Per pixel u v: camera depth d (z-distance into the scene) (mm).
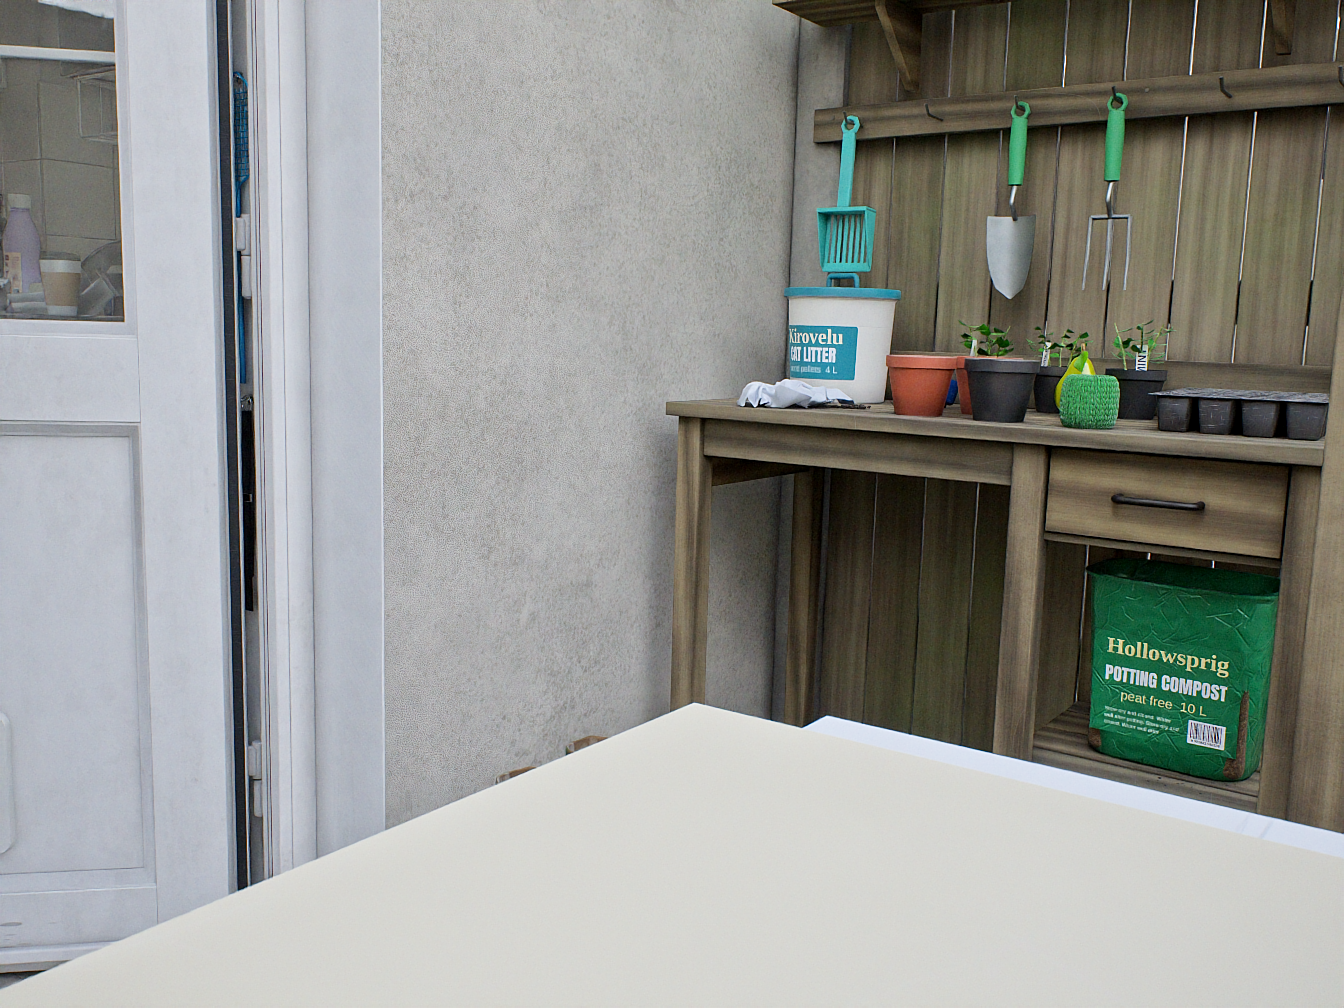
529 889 358
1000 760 488
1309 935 344
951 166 2165
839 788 445
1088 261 1965
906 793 442
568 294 1847
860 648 2373
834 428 1834
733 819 414
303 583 1675
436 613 1693
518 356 1772
